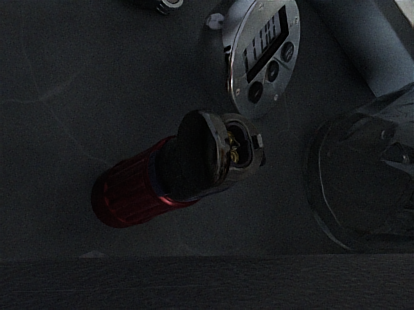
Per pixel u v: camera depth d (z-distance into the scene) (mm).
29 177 305
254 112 373
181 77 380
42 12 342
